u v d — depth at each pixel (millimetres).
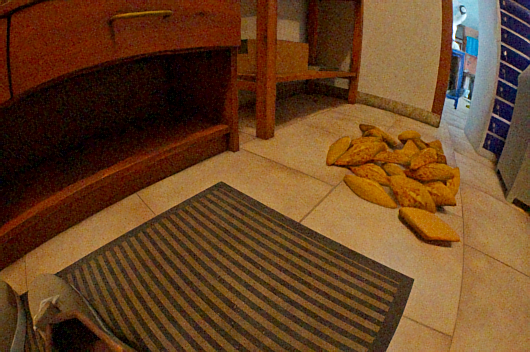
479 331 164
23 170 405
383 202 435
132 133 587
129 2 252
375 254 333
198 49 426
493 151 677
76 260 291
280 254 335
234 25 443
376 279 285
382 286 274
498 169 579
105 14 232
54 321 105
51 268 260
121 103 626
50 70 204
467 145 838
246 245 350
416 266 301
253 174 546
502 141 622
